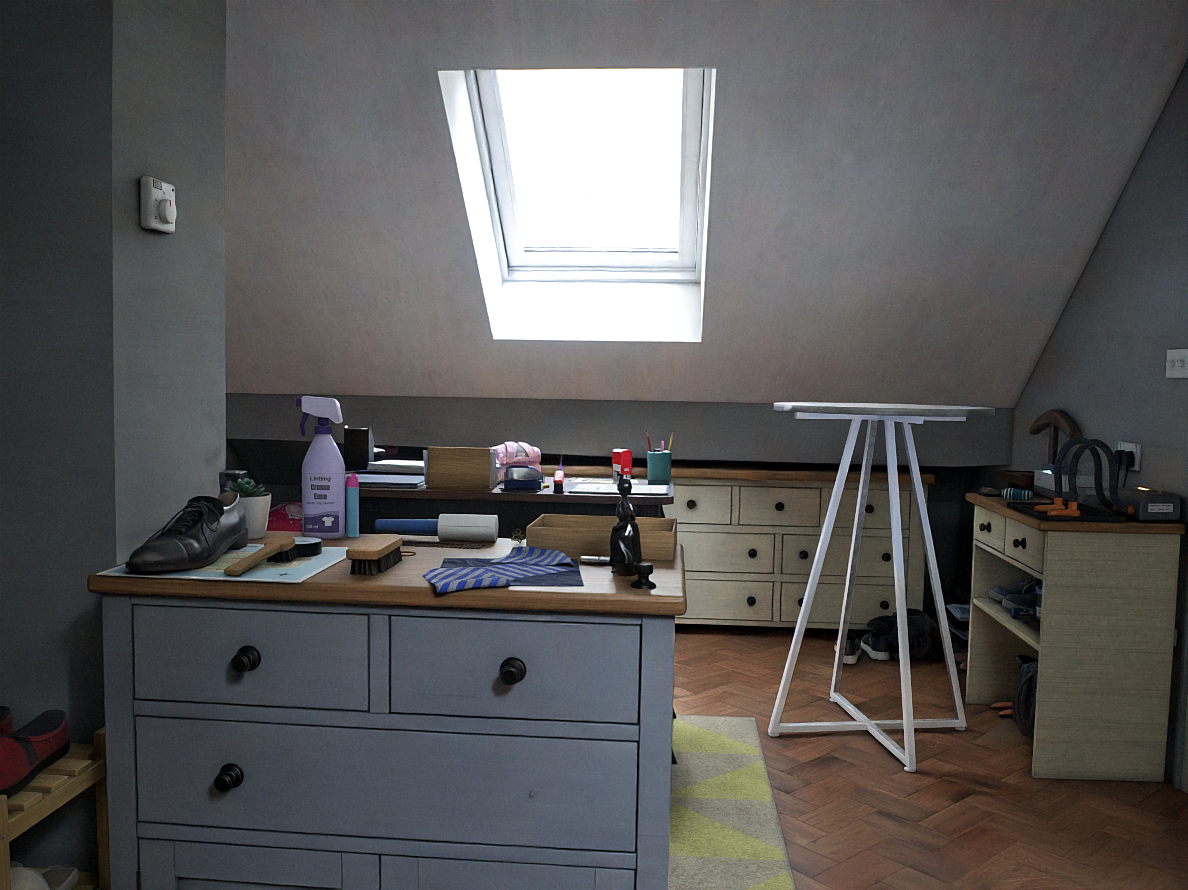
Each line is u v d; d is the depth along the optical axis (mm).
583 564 1533
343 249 3794
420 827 1383
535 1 2878
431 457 2986
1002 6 2791
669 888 2243
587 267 4340
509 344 4214
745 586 4504
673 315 4208
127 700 1405
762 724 3367
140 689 1403
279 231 3733
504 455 3215
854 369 4208
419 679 1369
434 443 4579
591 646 1346
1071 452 3712
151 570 1363
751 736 3232
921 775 2936
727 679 3876
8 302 1566
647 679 1342
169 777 1408
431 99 3190
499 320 4244
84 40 1528
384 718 1376
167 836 1414
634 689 1345
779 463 4938
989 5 2792
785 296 3860
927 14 2830
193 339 1821
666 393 4434
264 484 5434
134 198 1605
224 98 1916
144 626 1396
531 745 1362
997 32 2861
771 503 4470
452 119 3320
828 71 3011
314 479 1709
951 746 3177
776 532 4480
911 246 3595
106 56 1527
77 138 1539
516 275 4355
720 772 2927
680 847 2446
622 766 1353
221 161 1913
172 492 1756
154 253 1674
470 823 1376
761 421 4453
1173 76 2935
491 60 3055
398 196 3550
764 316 3965
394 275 3899
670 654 1337
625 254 4304
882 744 3190
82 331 1559
